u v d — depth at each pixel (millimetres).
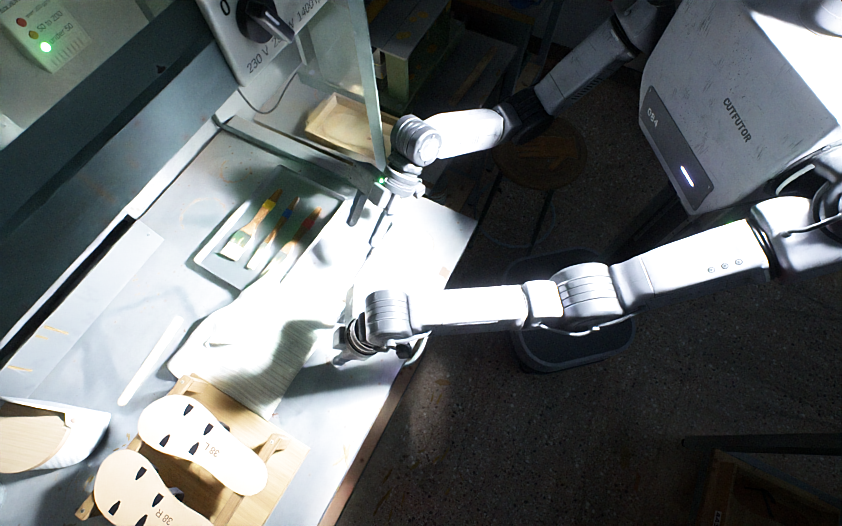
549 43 1949
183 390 710
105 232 774
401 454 1555
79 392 782
